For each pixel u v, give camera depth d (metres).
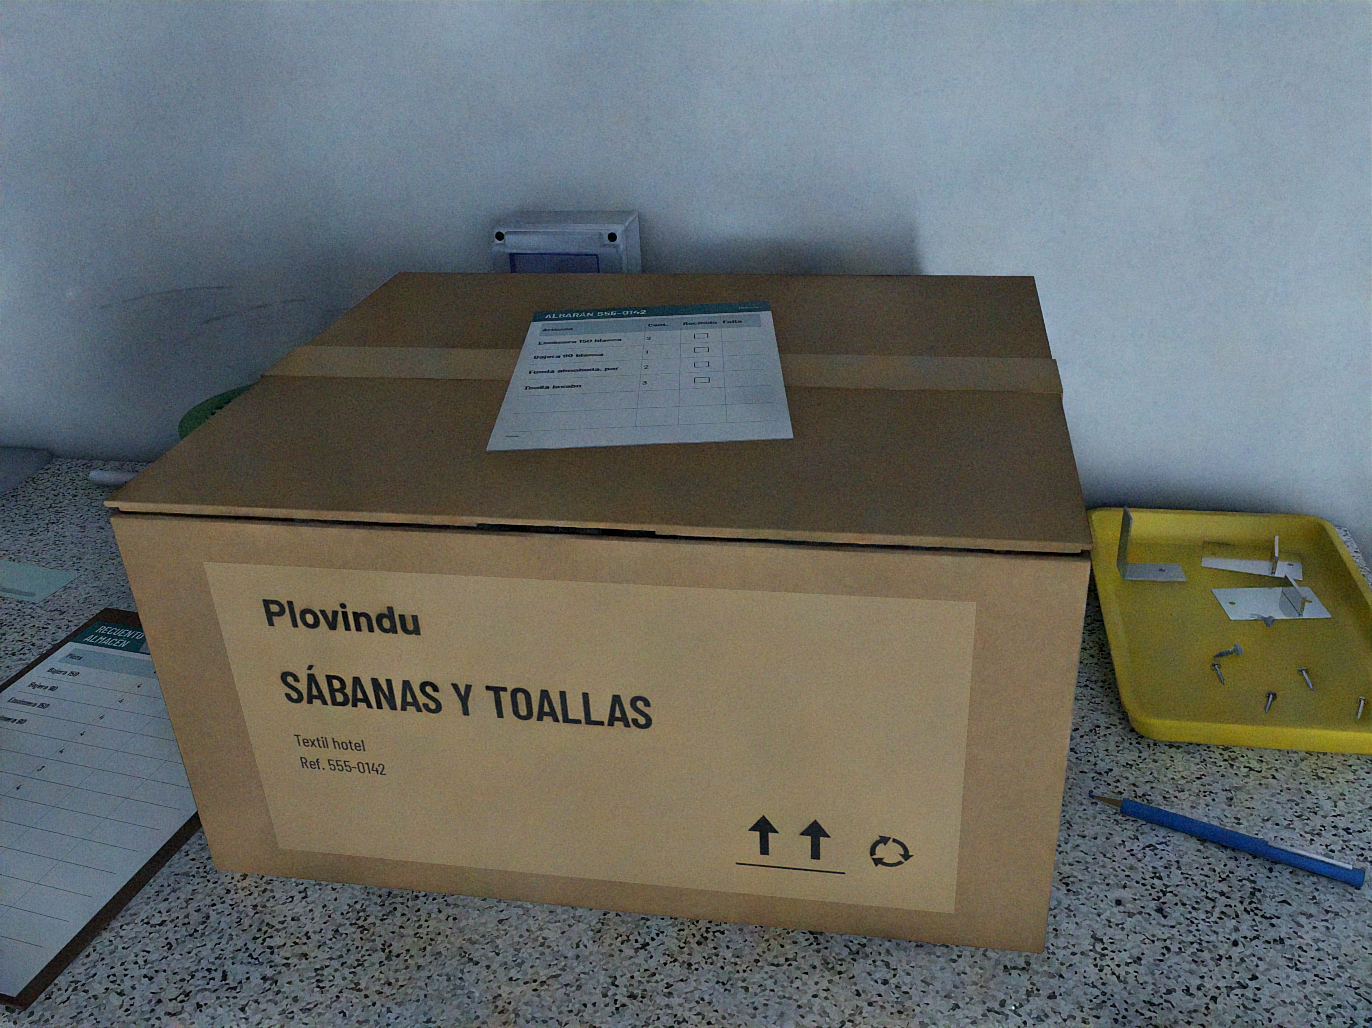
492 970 0.605
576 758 0.591
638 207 0.955
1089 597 0.879
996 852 0.572
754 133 0.910
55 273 1.096
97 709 0.810
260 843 0.659
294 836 0.651
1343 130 0.826
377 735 0.607
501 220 0.983
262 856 0.663
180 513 0.625
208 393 1.121
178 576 0.583
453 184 0.978
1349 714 0.742
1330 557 0.883
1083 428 0.961
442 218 0.993
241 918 0.643
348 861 0.653
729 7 0.873
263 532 0.562
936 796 0.563
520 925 0.630
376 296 0.832
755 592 0.529
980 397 0.628
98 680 0.840
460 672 0.579
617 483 0.560
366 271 1.030
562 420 0.623
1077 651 0.515
